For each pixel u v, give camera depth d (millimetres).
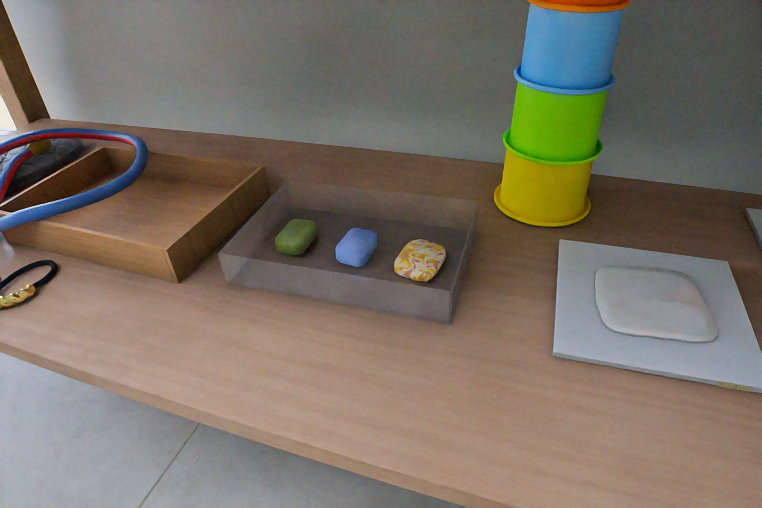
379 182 603
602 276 429
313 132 798
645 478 291
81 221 559
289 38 718
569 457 306
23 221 490
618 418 325
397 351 385
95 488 586
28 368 748
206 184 613
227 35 749
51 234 499
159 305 442
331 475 588
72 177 605
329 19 682
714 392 336
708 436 310
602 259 452
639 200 540
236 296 447
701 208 522
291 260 486
